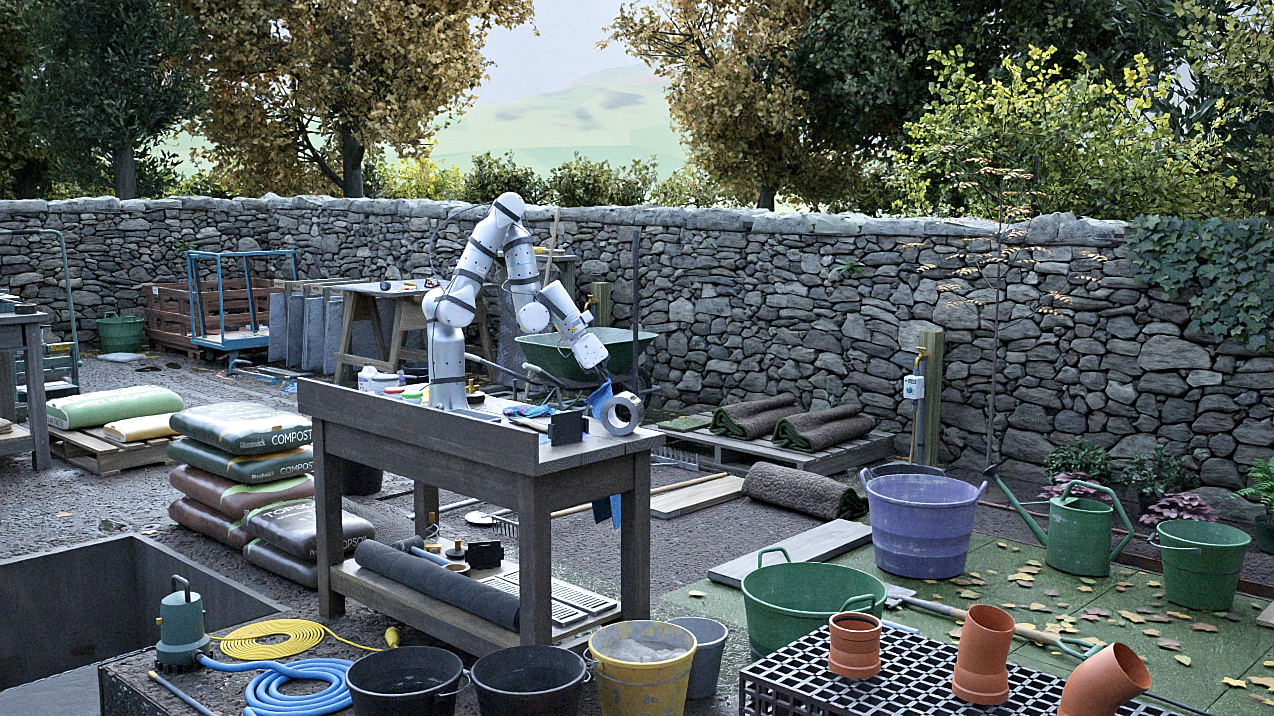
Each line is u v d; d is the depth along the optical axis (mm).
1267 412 5329
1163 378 5625
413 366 8272
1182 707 3484
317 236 11124
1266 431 5326
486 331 8839
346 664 3734
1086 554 4622
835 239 6945
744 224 7435
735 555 4923
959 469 6371
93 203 10550
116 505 5607
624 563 3670
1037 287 6116
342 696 3495
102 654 5103
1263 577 4564
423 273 9846
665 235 7868
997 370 6239
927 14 31226
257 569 4683
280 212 11484
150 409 6850
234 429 4830
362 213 10484
